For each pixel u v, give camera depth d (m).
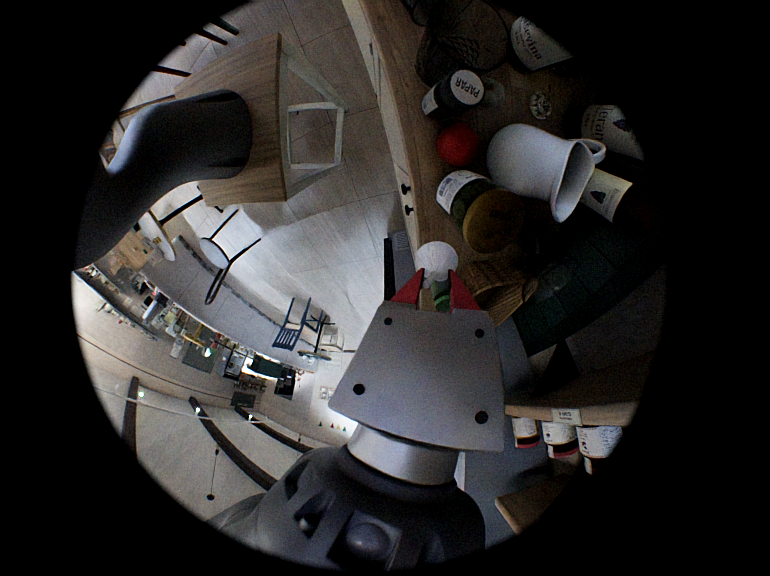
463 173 0.148
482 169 0.174
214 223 1.139
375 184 0.938
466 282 0.315
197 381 1.841
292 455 1.501
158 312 0.845
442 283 0.333
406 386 0.059
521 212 0.103
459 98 0.062
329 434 2.641
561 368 0.156
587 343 0.116
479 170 0.177
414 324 0.090
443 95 0.069
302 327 1.797
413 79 0.093
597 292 0.104
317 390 3.670
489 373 0.051
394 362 0.071
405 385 0.059
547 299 0.279
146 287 1.075
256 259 1.569
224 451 0.739
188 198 0.839
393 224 1.175
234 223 1.165
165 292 0.929
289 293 2.092
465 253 0.314
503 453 0.160
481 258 0.319
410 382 0.060
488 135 0.130
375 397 0.057
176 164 0.082
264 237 1.315
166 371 1.153
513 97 0.069
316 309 2.398
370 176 0.896
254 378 3.705
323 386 3.722
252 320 2.532
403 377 0.063
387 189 0.960
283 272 1.724
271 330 2.980
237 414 2.296
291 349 1.507
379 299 2.021
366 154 0.782
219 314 1.830
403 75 0.090
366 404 0.055
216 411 1.793
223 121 0.113
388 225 1.186
